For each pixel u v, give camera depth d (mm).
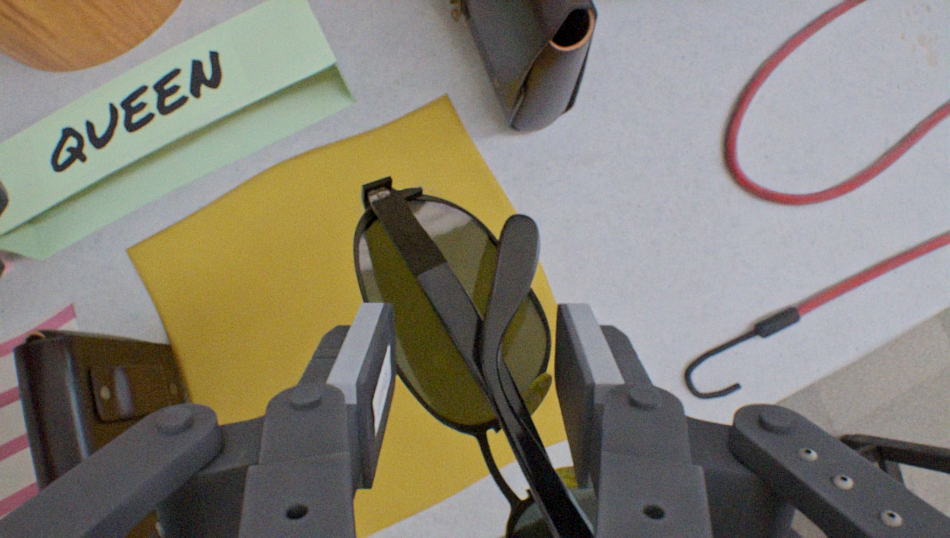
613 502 68
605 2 458
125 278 432
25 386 290
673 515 66
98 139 383
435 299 131
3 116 454
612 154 440
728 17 455
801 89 445
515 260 131
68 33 406
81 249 436
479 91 449
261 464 82
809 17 454
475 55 453
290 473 73
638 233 431
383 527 402
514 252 132
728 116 443
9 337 425
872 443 1004
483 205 435
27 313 429
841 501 74
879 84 445
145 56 459
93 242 437
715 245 428
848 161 436
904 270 423
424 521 403
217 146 445
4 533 68
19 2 360
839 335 417
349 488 70
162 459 82
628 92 447
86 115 386
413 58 454
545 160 440
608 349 114
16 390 420
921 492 1096
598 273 427
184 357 422
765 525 89
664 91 447
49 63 440
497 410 118
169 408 94
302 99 449
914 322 418
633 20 456
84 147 382
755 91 437
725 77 447
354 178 440
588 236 431
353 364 109
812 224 429
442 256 136
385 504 405
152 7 440
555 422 411
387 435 412
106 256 435
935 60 448
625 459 75
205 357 422
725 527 92
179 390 404
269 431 89
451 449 409
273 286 429
